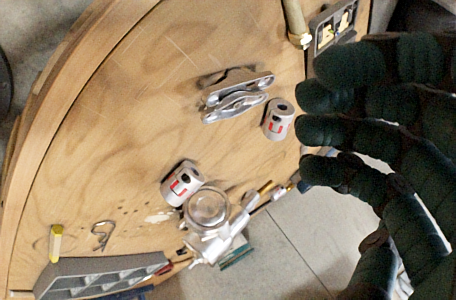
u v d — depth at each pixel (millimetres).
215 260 246
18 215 109
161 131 158
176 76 129
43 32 504
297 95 64
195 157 212
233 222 278
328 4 148
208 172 252
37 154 96
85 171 135
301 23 132
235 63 150
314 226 584
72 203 147
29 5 387
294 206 630
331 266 520
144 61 107
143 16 89
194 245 241
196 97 154
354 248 507
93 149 127
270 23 136
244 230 675
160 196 228
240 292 608
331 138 73
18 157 88
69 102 93
